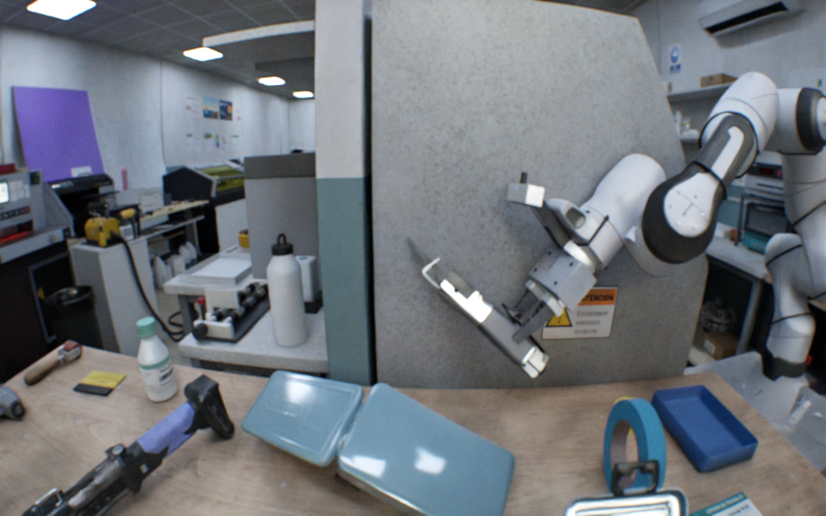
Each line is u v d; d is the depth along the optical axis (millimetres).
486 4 511
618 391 589
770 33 1563
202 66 5905
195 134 6266
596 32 510
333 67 531
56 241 1821
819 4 1096
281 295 686
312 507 383
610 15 500
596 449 463
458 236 604
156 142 5044
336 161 567
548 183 576
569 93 538
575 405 565
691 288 608
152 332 523
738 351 1436
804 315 516
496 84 542
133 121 4505
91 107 3557
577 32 512
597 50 517
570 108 544
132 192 3247
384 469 328
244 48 616
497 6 510
